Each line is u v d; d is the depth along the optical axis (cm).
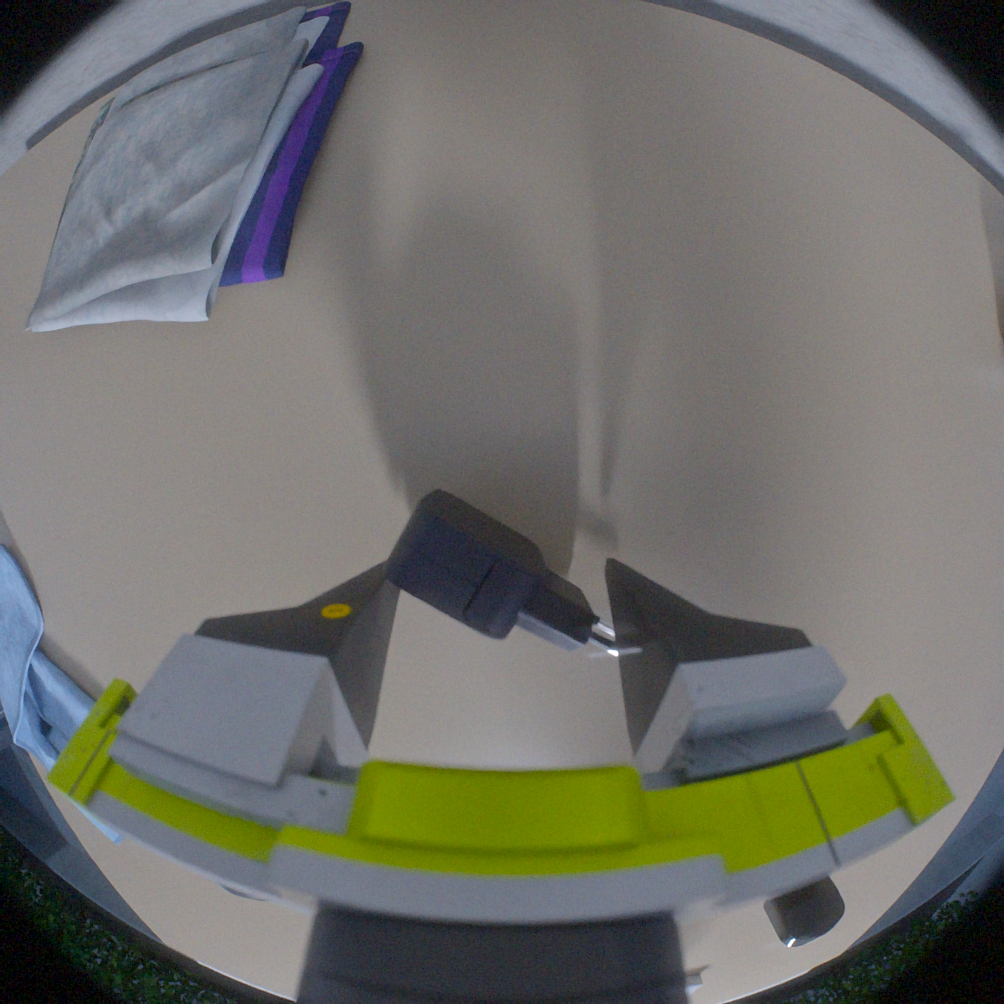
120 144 10.4
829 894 14.5
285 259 12.7
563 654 14.7
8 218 11.7
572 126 11.8
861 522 13.8
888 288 12.1
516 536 13.2
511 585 10.2
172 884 19.6
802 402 13.2
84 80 10.3
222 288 13.0
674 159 11.9
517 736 15.3
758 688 6.2
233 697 6.0
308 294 13.0
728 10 11.7
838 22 8.5
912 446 13.2
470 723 15.3
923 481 13.4
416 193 12.4
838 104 10.5
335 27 10.5
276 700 6.1
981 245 10.9
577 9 10.4
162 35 10.5
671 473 13.7
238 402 13.6
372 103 11.7
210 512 14.3
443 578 10.2
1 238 11.9
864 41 8.8
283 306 13.1
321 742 6.5
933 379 12.6
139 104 10.0
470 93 11.6
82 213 11.0
